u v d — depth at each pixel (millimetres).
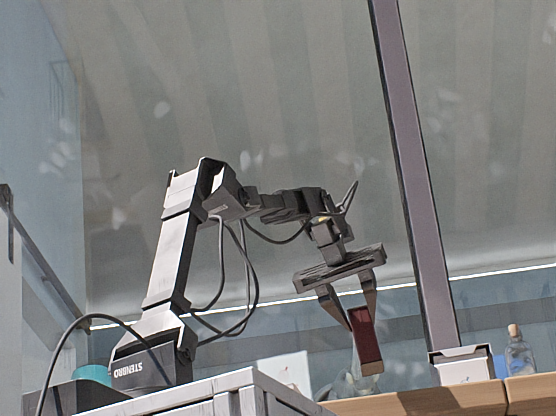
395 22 2532
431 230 2306
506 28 5331
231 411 965
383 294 7551
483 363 1943
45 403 1115
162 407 995
